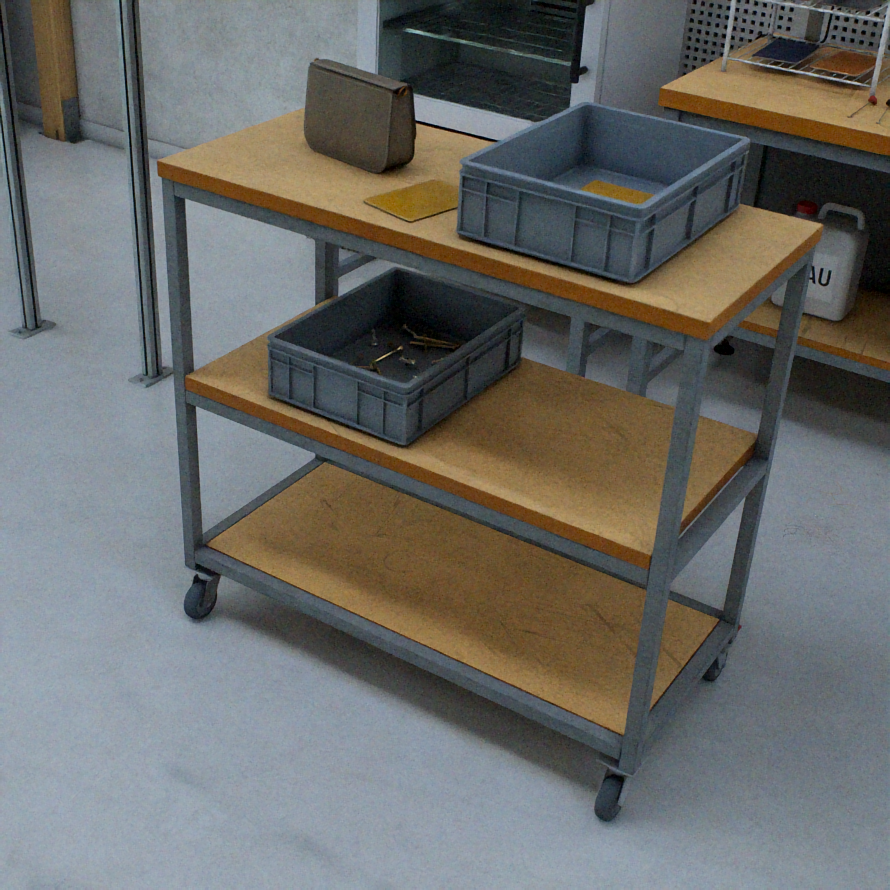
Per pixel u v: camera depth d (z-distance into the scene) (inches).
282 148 91.60
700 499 85.05
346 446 89.80
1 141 137.57
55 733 94.81
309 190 84.85
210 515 119.22
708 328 70.92
